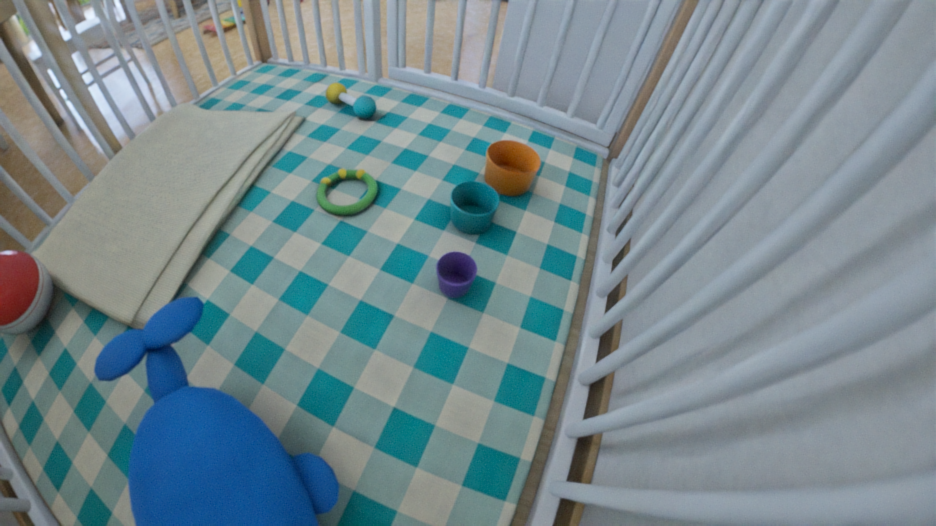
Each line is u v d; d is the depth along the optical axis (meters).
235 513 0.136
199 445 0.152
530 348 0.349
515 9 0.567
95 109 0.410
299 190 0.426
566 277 0.409
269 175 0.436
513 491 0.265
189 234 0.339
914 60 0.066
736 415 0.152
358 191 0.439
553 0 0.527
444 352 0.333
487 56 0.534
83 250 0.286
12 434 0.149
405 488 0.254
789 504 0.065
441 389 0.311
